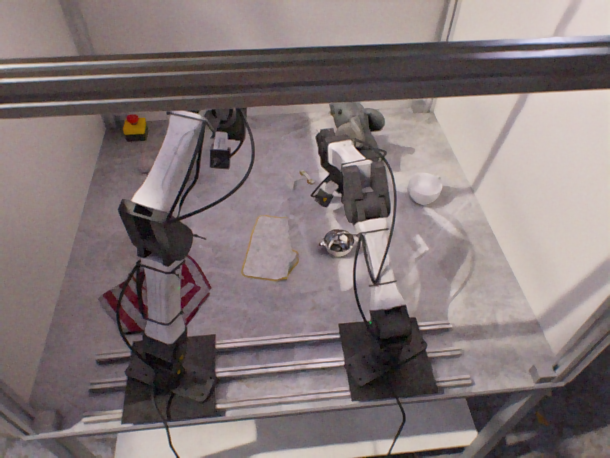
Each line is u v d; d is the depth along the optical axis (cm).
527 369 111.1
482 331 117.7
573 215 102.9
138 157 160.5
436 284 127.0
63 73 41.7
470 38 145.4
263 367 108.5
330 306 122.0
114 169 156.3
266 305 121.9
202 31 151.8
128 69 42.3
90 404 104.3
